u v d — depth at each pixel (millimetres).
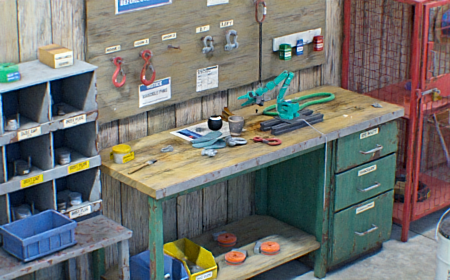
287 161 6166
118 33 5380
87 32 5251
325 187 5921
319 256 6068
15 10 4975
